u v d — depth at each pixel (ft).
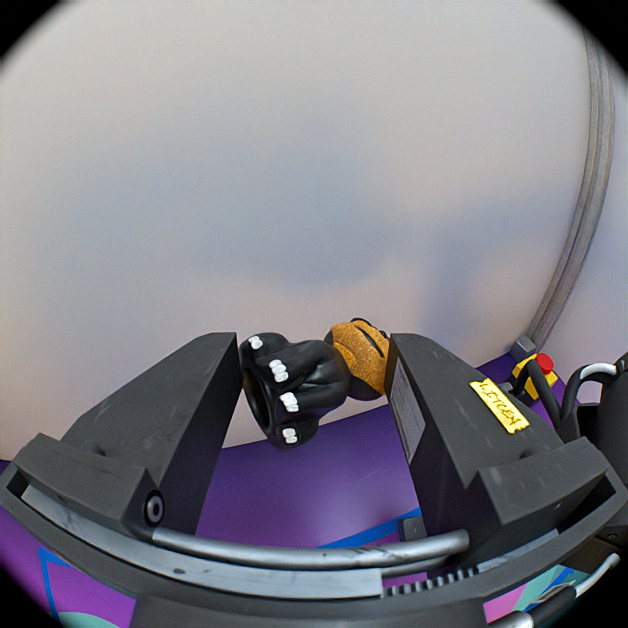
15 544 0.423
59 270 0.508
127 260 0.570
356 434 1.227
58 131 0.332
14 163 0.309
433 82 0.504
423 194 0.705
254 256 0.676
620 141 0.548
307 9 0.341
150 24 0.271
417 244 0.805
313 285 0.782
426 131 0.590
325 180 0.612
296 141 0.538
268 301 0.768
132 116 0.392
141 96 0.373
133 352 0.722
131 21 0.246
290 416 0.294
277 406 0.293
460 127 0.599
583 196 0.896
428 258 0.852
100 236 0.512
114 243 0.535
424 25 0.392
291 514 0.937
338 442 1.198
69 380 0.695
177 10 0.270
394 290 0.889
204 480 0.220
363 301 0.875
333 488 1.026
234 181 0.553
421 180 0.677
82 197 0.444
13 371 0.584
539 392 0.321
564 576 0.406
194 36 0.327
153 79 0.360
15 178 0.331
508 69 0.484
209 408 0.253
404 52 0.443
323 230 0.690
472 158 0.669
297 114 0.500
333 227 0.693
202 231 0.597
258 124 0.492
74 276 0.535
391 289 0.882
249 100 0.455
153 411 0.212
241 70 0.408
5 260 0.416
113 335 0.668
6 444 0.743
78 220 0.468
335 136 0.552
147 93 0.374
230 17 0.319
